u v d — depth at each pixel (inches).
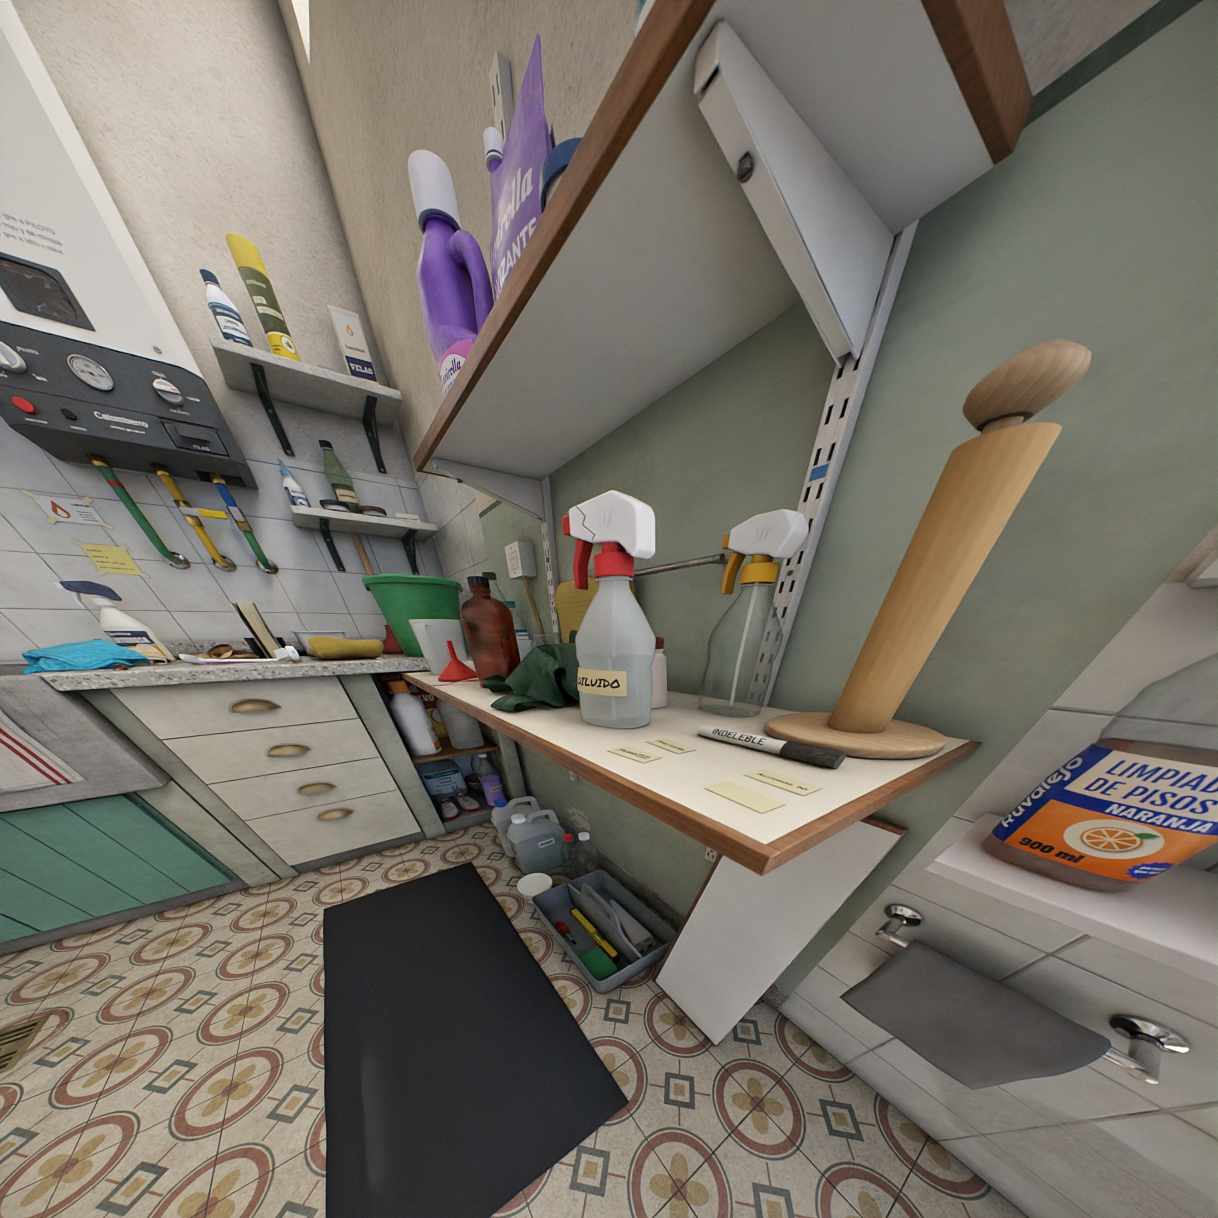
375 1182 21.32
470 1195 20.80
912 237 9.74
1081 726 11.07
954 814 14.66
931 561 8.88
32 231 23.06
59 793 30.67
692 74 6.81
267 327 31.74
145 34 25.03
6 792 28.79
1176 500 8.49
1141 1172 14.81
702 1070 26.71
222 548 39.50
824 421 12.32
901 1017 17.06
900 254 9.82
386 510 44.79
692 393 15.72
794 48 6.51
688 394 15.87
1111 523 9.26
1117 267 7.92
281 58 27.71
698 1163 22.06
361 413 38.34
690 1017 29.89
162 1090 25.78
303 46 26.44
